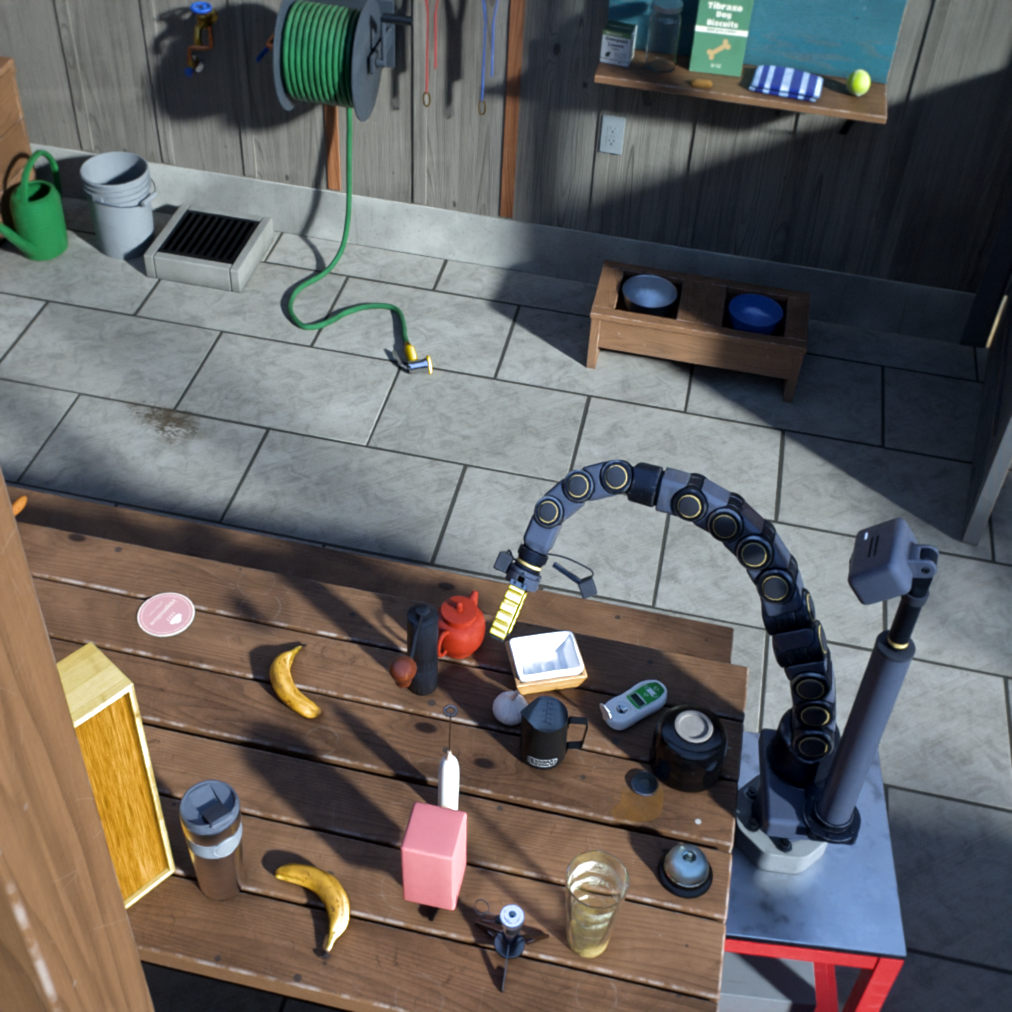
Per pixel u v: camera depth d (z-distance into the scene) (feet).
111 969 2.740
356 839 6.457
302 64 12.228
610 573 11.290
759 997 7.448
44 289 13.905
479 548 11.435
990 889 9.247
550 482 12.085
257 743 6.811
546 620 8.889
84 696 5.252
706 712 6.710
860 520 11.900
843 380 13.378
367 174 14.183
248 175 14.498
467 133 13.601
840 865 6.946
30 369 12.932
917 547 5.227
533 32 12.737
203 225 14.407
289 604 7.488
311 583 7.611
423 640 6.758
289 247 14.681
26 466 11.935
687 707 6.727
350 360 13.257
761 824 6.889
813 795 6.477
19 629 2.075
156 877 6.188
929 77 12.165
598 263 14.253
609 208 13.810
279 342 13.423
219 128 14.212
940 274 13.472
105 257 14.381
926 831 9.566
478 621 7.147
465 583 9.101
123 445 12.193
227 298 13.931
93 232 14.729
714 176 13.310
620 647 7.365
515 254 14.409
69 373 12.915
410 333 13.630
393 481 12.003
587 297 14.235
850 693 10.457
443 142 13.730
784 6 11.899
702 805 6.640
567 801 6.622
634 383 13.194
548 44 12.783
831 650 10.773
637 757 6.841
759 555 5.808
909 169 12.811
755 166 13.142
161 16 13.493
